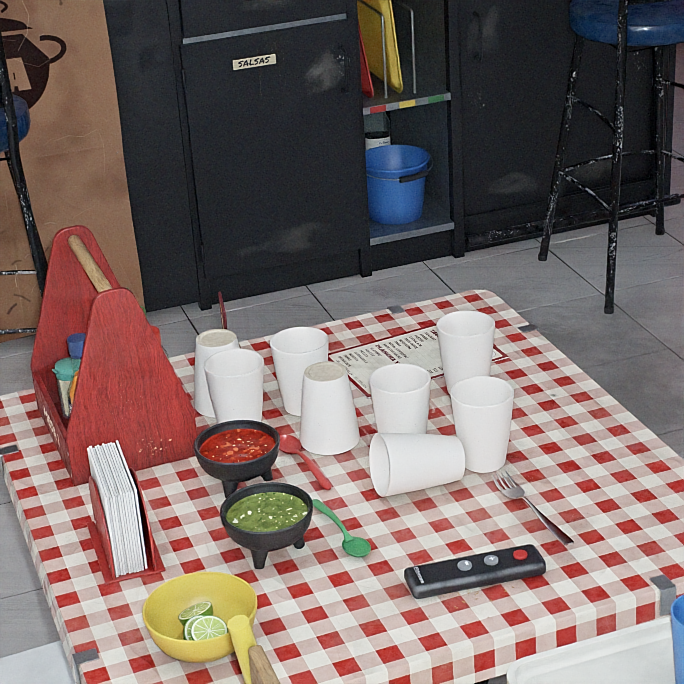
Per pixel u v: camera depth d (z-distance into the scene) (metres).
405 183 4.249
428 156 4.293
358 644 1.714
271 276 4.210
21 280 3.943
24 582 3.123
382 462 1.996
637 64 4.327
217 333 2.171
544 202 4.383
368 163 4.373
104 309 1.946
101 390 1.991
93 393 1.989
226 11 3.825
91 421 2.004
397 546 1.873
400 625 1.739
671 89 4.363
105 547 1.863
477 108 4.195
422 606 1.767
